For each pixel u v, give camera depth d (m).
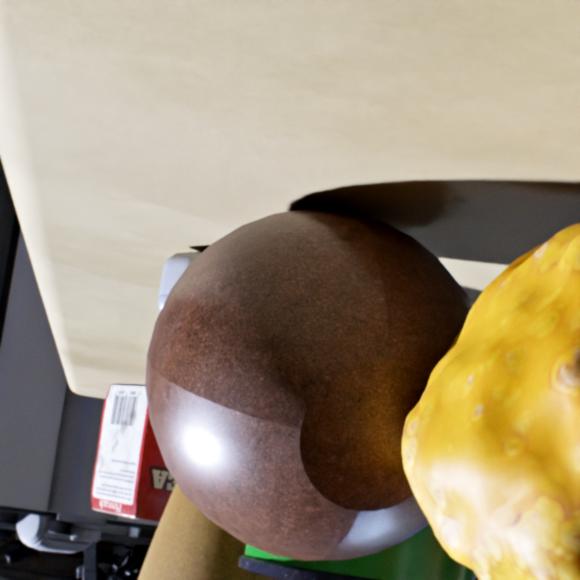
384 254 0.217
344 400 0.202
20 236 1.678
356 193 0.227
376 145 0.195
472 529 0.174
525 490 0.165
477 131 0.180
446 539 0.181
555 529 0.162
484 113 0.171
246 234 0.226
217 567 0.587
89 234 0.306
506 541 0.168
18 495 1.675
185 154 0.217
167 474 0.789
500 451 0.168
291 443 0.203
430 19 0.141
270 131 0.196
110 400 0.831
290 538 0.215
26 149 0.232
